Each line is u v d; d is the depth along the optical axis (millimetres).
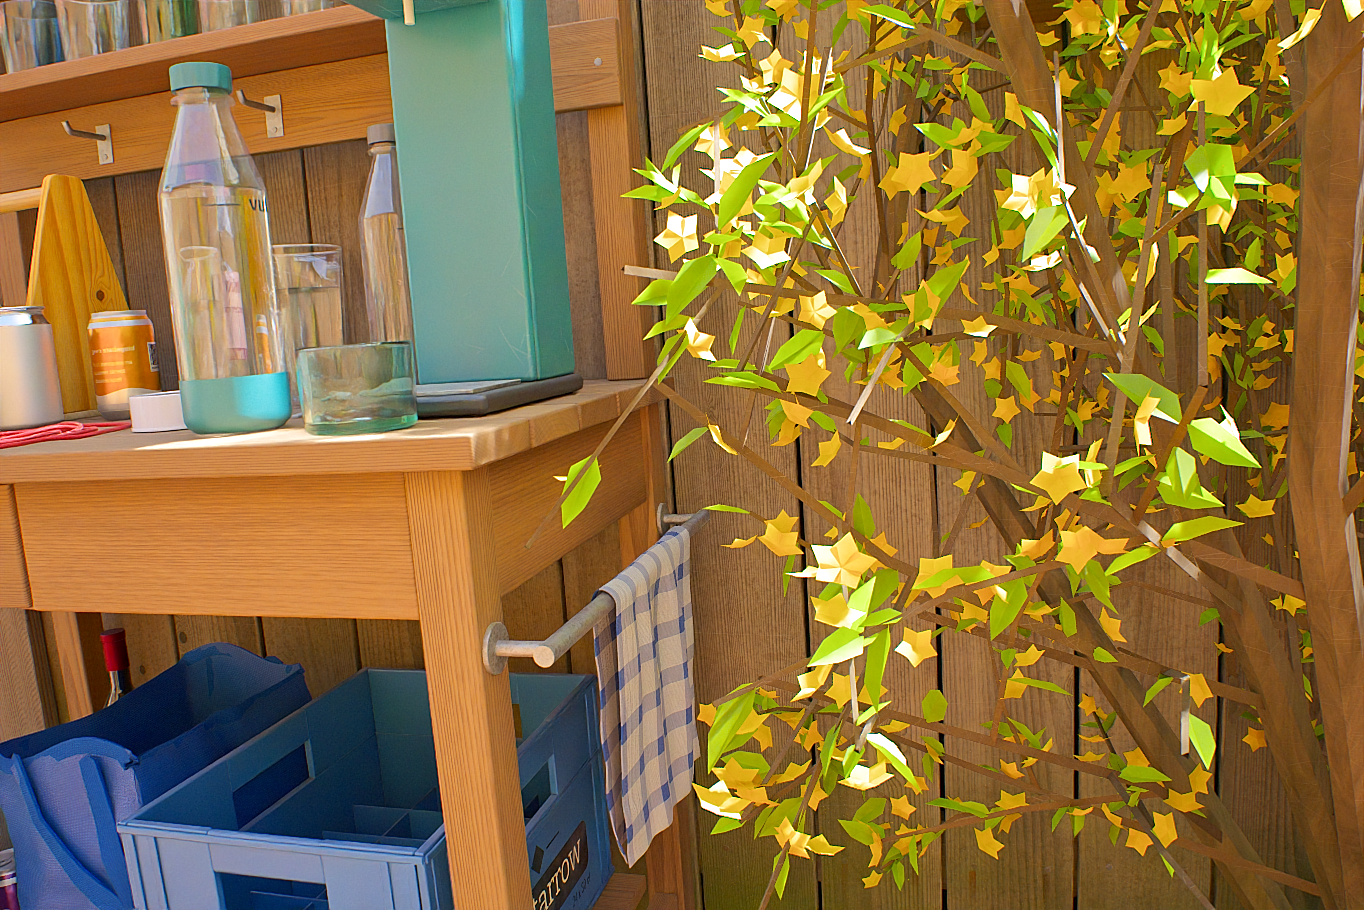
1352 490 533
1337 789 622
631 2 1131
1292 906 1102
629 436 1080
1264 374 1028
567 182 1182
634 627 862
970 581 468
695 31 1118
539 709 1180
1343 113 450
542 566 846
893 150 939
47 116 1241
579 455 936
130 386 1057
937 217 564
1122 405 459
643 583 894
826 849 576
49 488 795
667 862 1200
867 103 821
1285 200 733
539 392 881
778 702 1216
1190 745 1104
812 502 592
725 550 1203
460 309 898
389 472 689
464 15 855
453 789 736
